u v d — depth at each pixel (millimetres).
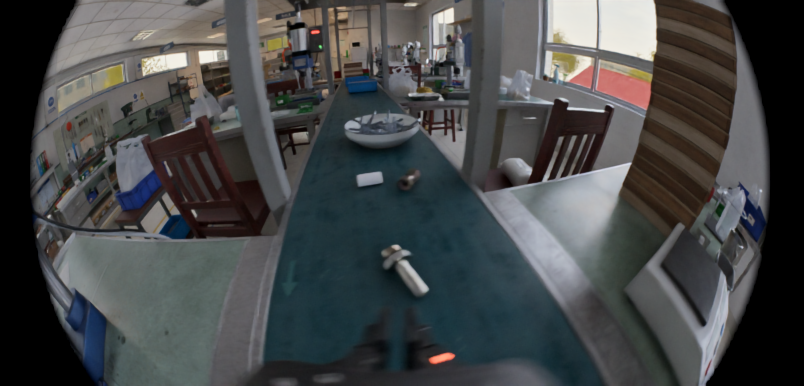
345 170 534
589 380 111
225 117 1231
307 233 349
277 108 1317
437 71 2628
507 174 1012
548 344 170
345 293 255
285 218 379
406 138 619
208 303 208
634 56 1092
